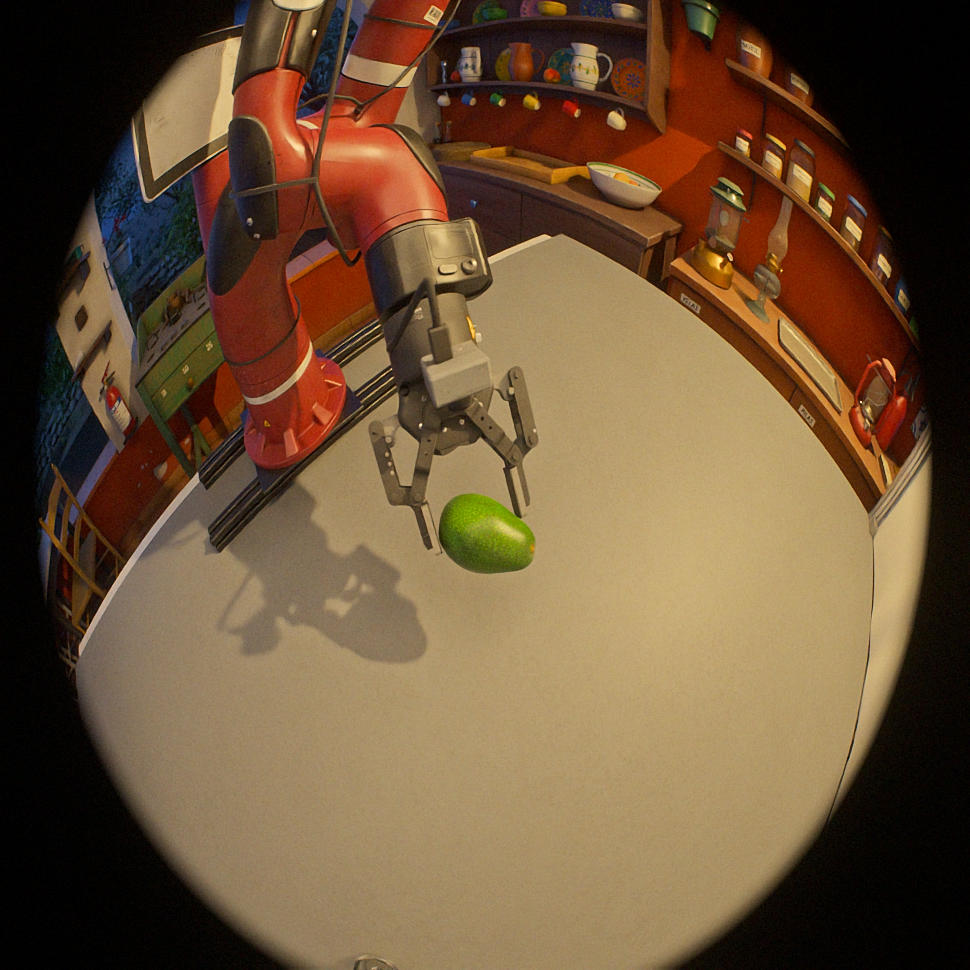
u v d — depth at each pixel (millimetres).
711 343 691
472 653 373
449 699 345
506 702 343
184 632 345
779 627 340
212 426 1572
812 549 396
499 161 1145
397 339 229
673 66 585
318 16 98
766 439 534
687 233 1022
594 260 867
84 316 504
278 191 175
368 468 506
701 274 786
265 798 246
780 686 291
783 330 699
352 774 289
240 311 300
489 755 311
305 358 447
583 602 401
